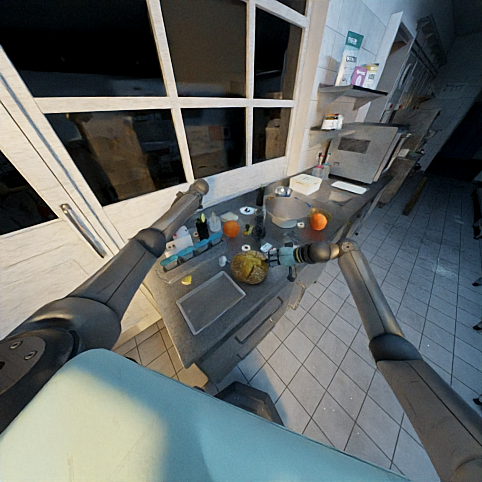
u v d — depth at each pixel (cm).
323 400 101.8
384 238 229.7
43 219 153.7
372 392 103.7
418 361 28.8
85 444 7.6
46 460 7.1
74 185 68.8
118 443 7.6
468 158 567.6
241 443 7.7
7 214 136.5
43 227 66.5
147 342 131.3
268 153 165.5
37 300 77.9
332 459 7.6
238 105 101.3
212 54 81.3
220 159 115.3
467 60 328.9
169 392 9.6
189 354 51.1
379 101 216.9
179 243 84.2
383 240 226.2
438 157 616.9
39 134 55.9
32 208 145.2
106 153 86.3
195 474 6.9
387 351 33.0
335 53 118.0
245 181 139.9
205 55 79.6
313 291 165.8
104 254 86.1
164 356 123.4
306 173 173.8
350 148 156.0
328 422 94.1
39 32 264.4
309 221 102.3
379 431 90.2
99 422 8.1
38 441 7.6
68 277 82.5
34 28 259.6
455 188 370.0
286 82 979.0
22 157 54.3
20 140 52.3
